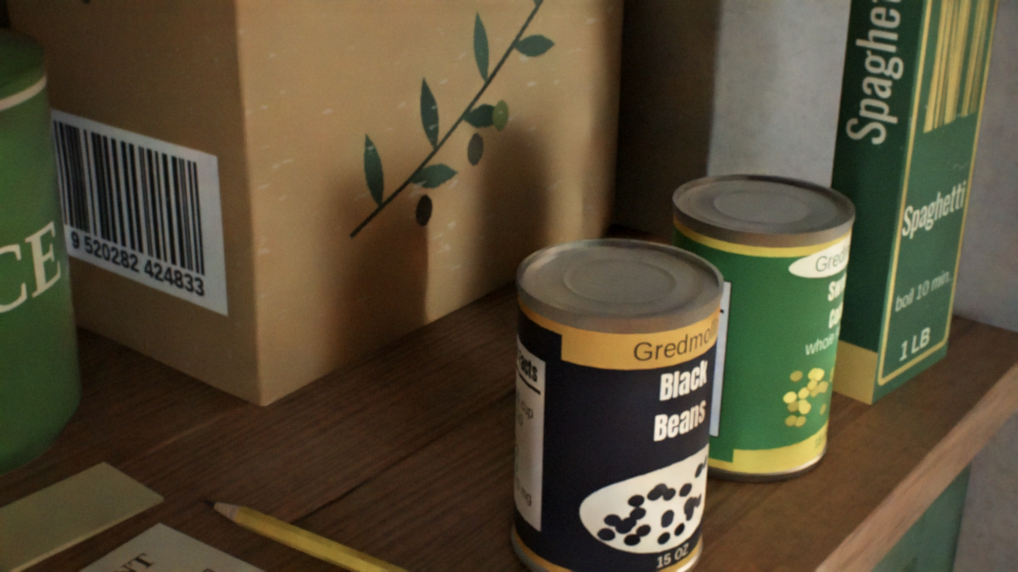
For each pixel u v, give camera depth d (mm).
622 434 477
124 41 616
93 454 596
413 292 702
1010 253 731
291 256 623
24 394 568
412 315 707
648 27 831
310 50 601
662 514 494
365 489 571
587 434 480
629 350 464
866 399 643
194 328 649
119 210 658
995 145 719
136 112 627
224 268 621
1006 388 677
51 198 570
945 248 653
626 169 873
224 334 635
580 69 774
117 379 662
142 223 650
